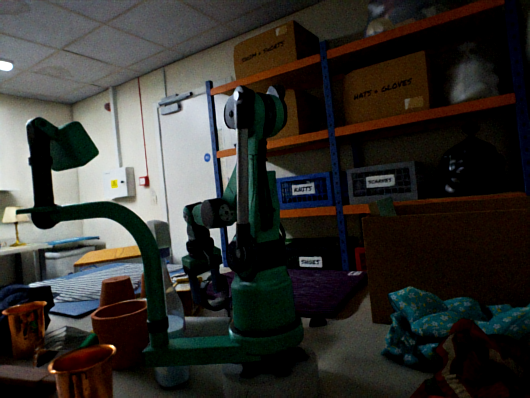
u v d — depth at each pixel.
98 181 4.044
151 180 3.556
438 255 0.677
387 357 0.593
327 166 2.536
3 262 3.533
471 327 0.439
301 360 0.510
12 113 3.725
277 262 0.511
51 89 3.687
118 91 3.781
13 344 0.744
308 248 2.154
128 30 2.630
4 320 0.800
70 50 2.868
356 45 1.921
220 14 2.537
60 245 4.016
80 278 1.514
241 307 0.496
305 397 0.473
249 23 2.720
